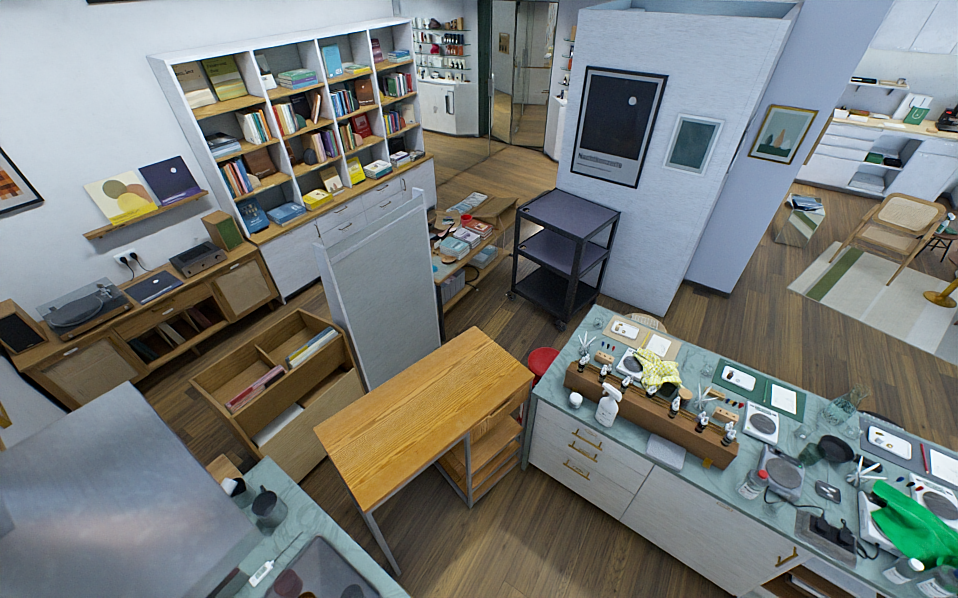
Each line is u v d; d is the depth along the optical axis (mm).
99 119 2697
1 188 2443
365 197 4329
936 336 3542
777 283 4143
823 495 1666
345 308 2329
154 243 3243
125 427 1026
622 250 3651
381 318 2648
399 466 1739
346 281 2251
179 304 3143
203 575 818
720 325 3699
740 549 1837
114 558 765
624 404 1911
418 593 2191
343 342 2468
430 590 2201
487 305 3963
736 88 2519
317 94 3662
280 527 1620
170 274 3214
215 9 2983
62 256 2811
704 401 1942
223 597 1404
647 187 3198
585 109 3129
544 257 3433
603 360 2209
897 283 4101
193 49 2913
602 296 4035
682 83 2675
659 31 2593
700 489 1728
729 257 3743
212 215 3368
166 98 2942
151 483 900
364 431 1869
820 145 5460
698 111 2708
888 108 5330
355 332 2485
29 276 2712
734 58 2445
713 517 1826
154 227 3200
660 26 2576
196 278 3180
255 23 3231
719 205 3547
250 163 3547
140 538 792
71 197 2732
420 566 2287
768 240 4748
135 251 3123
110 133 2770
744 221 3497
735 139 2671
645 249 3508
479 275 3979
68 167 2664
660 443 1844
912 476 1709
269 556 1543
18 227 2581
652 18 2578
